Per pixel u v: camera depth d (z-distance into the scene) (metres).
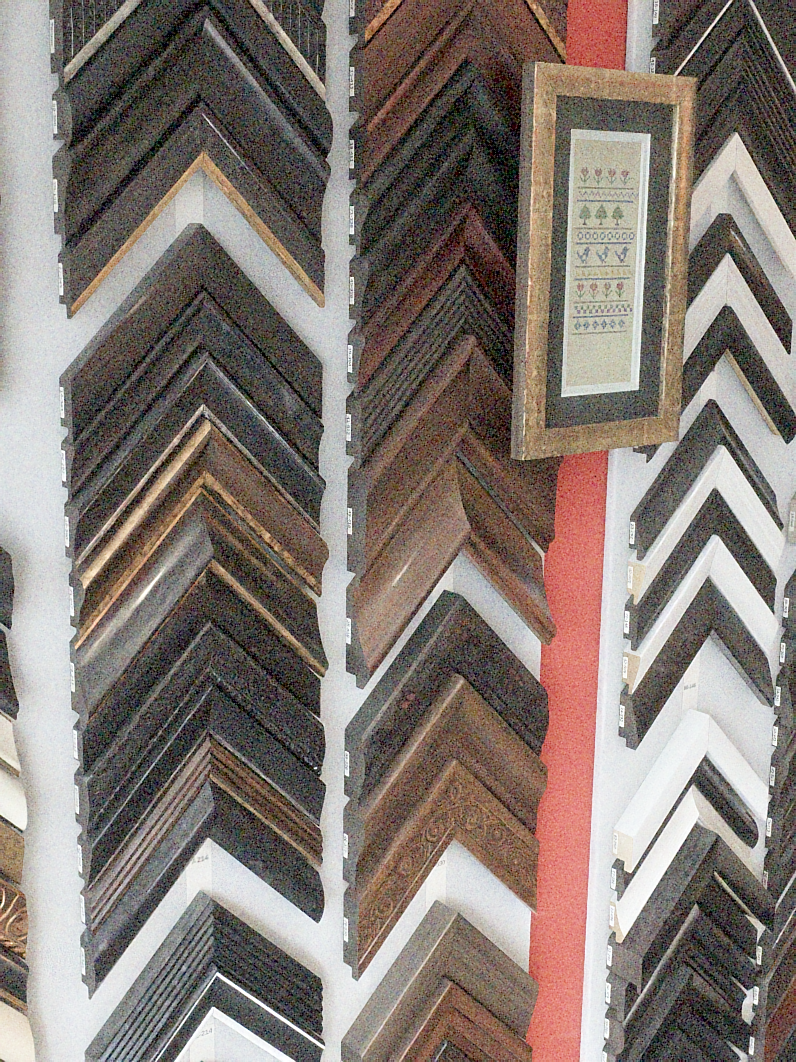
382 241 1.196
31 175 1.029
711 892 1.620
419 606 1.275
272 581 1.199
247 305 1.132
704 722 1.560
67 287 1.044
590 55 1.349
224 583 1.164
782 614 1.660
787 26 1.455
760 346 1.527
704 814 1.607
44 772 1.118
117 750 1.126
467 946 1.395
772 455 1.598
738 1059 1.729
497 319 1.288
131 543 1.107
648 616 1.487
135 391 1.089
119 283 1.085
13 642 1.083
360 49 1.160
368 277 1.190
